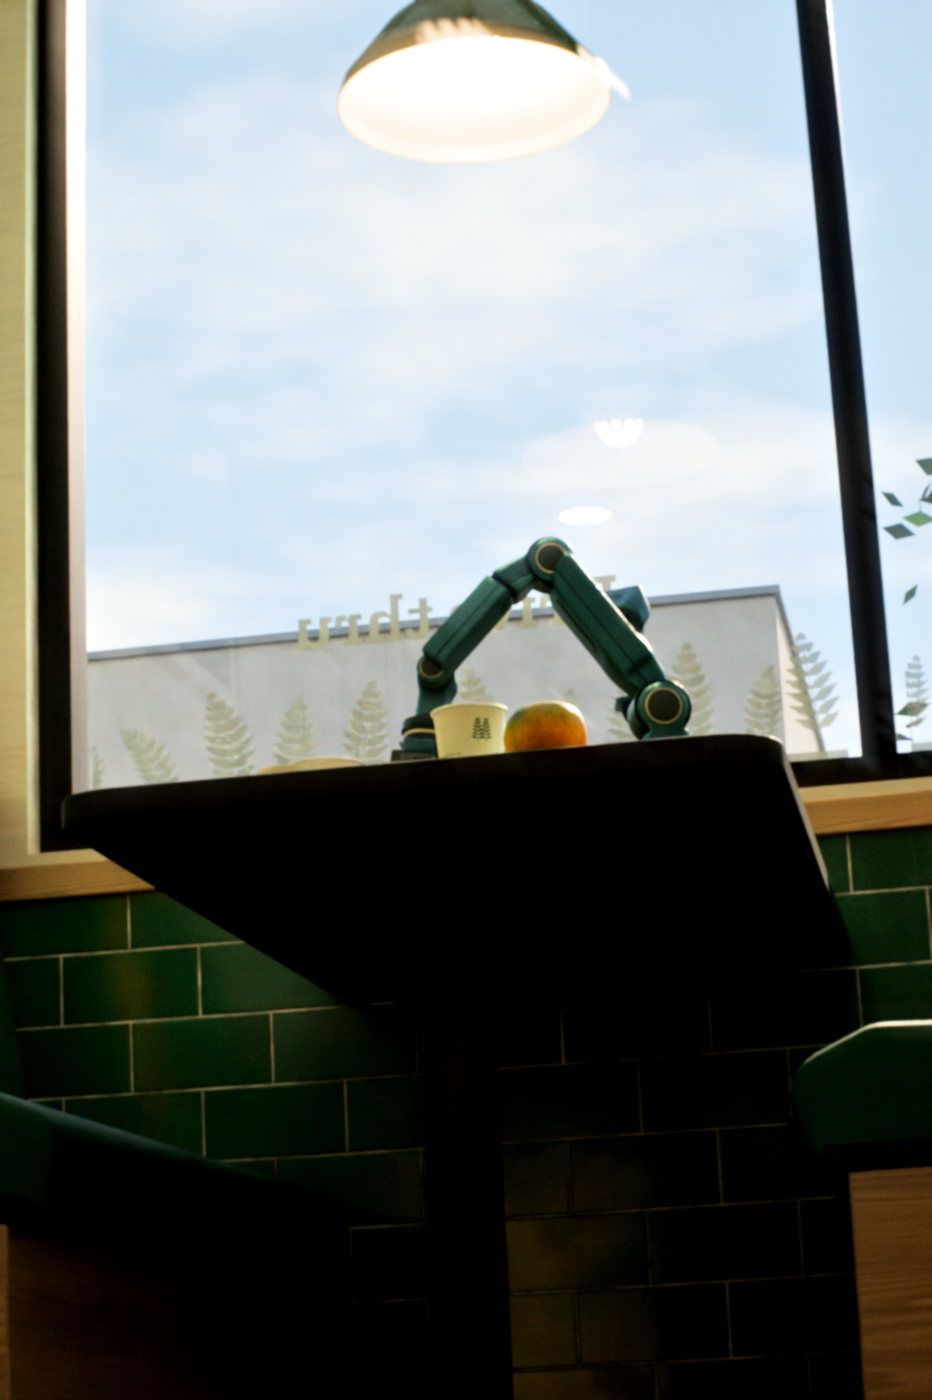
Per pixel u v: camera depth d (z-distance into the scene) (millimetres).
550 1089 3721
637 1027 3719
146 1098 3818
